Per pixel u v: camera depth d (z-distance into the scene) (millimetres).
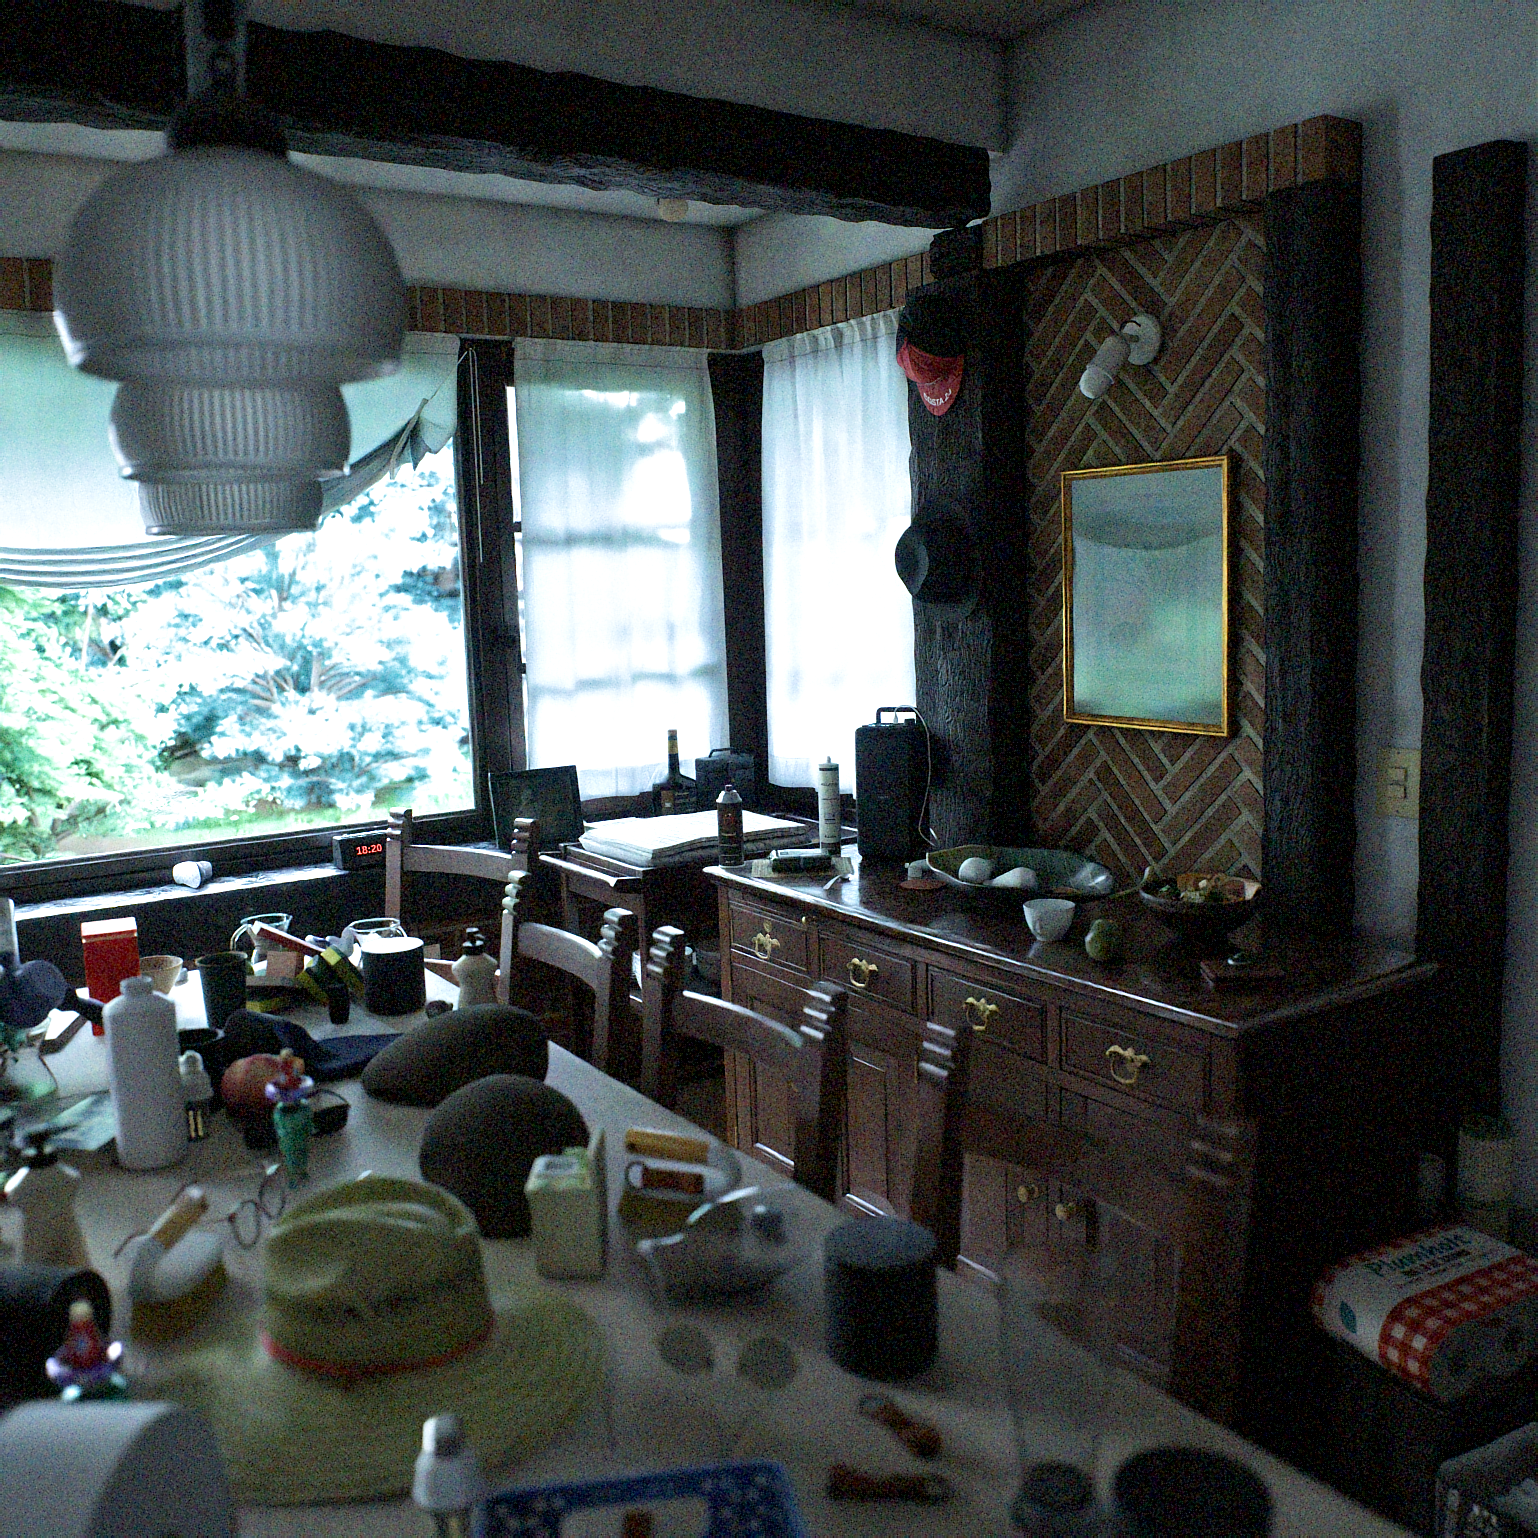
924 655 3475
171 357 1260
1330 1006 2195
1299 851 2663
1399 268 2506
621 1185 1676
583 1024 3791
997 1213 2587
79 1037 2293
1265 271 2603
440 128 2494
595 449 4056
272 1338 1229
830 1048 1766
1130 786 3129
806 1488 1106
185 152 1091
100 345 1063
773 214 4042
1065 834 3312
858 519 3850
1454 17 2373
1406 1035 2344
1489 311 2304
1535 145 2286
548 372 3957
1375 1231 2346
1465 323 2335
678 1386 1254
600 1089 1989
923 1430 1152
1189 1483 926
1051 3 3012
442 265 3751
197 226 1038
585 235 3965
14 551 3244
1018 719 3363
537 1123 1638
